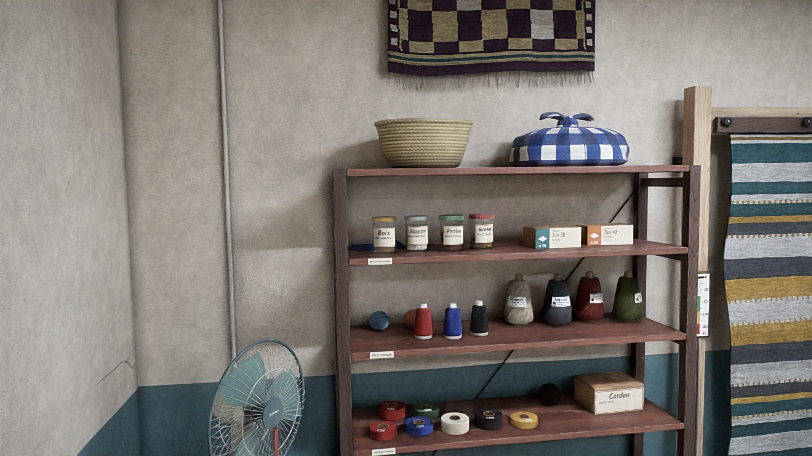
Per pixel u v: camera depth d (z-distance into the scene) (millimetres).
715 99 2323
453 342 1913
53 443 1419
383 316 2066
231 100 2044
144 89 1998
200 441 2118
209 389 2109
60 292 1478
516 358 2280
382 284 2175
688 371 1992
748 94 2343
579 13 2171
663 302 2357
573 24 2171
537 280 2267
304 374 2157
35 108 1377
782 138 2227
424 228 1942
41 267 1382
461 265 2216
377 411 2149
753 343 2243
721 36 2306
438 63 2110
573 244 1998
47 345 1400
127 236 2006
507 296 2127
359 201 2140
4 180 1233
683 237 1983
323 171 2111
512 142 2210
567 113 2235
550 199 2250
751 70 2337
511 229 2235
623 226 2057
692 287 1970
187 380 2095
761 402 2293
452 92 2161
